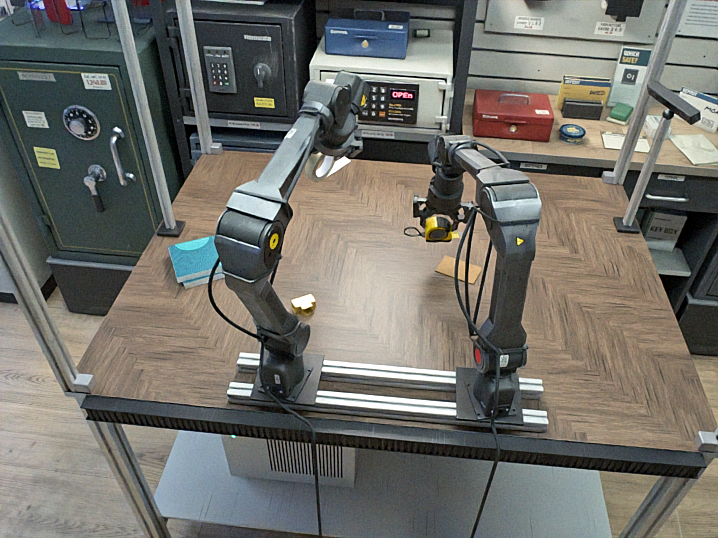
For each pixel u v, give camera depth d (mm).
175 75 2022
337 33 1793
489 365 1061
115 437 1324
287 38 1741
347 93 992
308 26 1926
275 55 1779
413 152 2481
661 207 2005
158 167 1452
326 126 948
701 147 1967
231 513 1657
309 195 1729
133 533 1838
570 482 1754
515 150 1919
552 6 2027
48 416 2146
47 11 1896
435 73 1765
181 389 1204
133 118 1887
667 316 1397
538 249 1572
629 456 1118
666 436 1150
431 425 1157
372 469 1771
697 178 1919
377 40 1796
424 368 1262
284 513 1662
